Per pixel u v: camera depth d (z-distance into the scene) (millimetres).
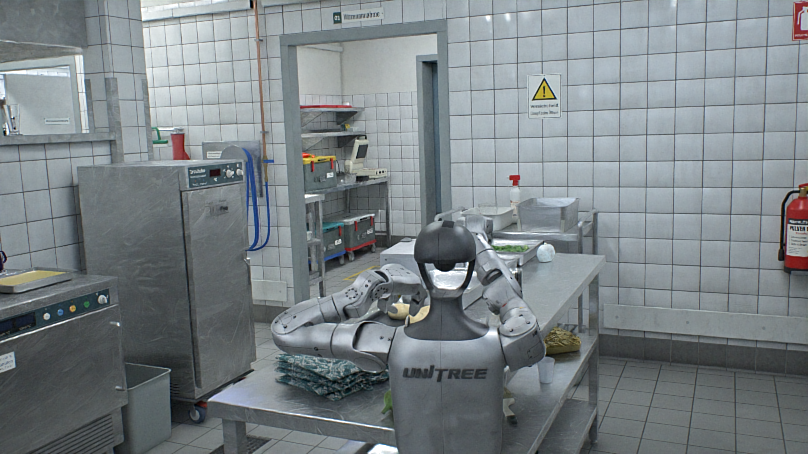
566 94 4386
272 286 5457
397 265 1565
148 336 3742
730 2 3956
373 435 1511
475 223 1585
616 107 4278
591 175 4394
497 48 4519
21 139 3541
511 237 4078
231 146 5290
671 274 4287
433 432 1295
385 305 1540
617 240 4386
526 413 2436
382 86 8469
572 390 4012
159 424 3505
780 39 3884
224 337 3796
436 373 1274
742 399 3804
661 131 4195
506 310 1394
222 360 3786
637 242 4340
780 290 4059
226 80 5385
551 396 2576
